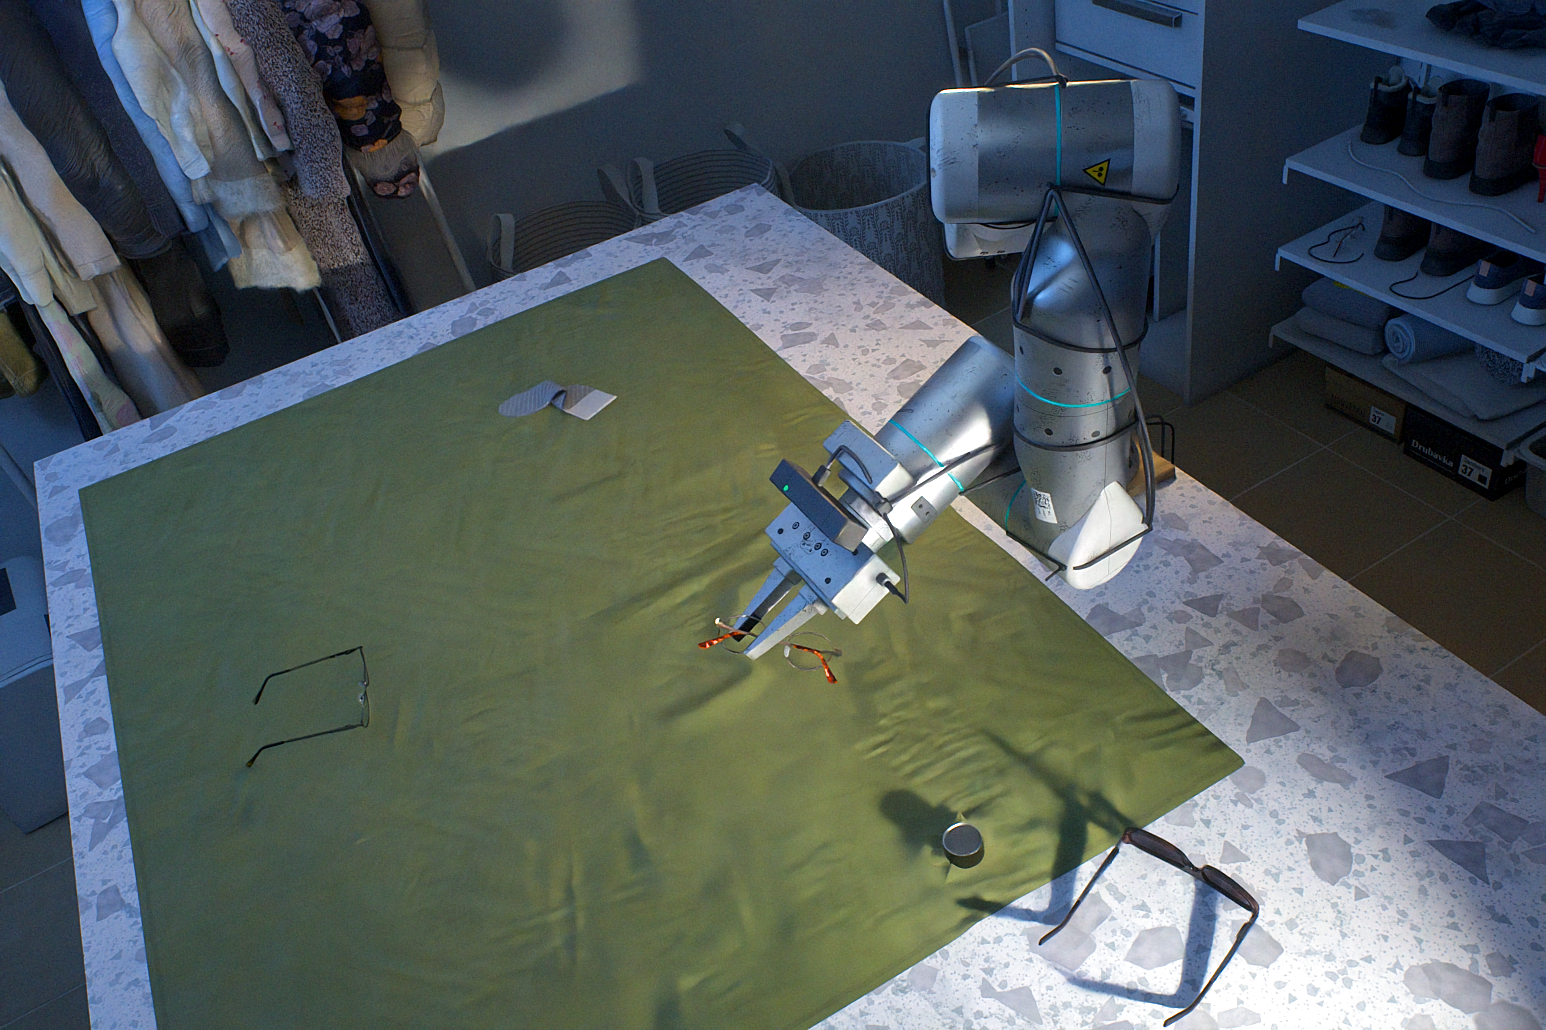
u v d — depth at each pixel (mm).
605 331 2044
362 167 2359
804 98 3386
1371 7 2539
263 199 2260
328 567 1680
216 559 1733
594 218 3164
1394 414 2852
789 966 1128
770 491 1657
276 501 1818
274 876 1296
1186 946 1085
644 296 2113
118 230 2164
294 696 1498
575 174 3165
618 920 1192
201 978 1215
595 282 2179
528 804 1317
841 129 3491
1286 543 1438
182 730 1484
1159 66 2852
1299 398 3072
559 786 1329
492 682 1464
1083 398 1058
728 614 1479
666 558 1586
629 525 1648
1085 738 1270
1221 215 2823
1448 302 2608
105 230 2183
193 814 1379
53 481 1957
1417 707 1238
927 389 1201
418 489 1786
